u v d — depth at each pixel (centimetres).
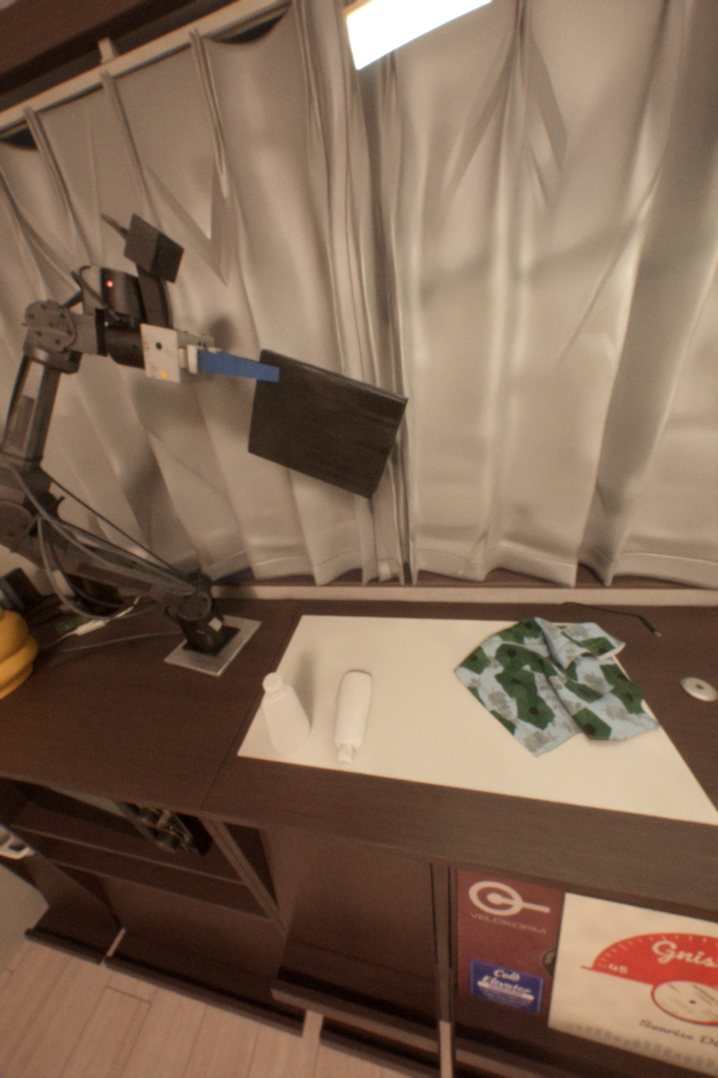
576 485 56.5
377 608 71.4
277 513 75.8
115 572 53.7
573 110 40.9
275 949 76.1
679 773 37.8
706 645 52.3
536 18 37.9
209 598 59.8
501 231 44.5
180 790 43.7
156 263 39.3
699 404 51.5
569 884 31.7
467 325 51.9
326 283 55.1
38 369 41.6
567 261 47.1
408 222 48.6
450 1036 71.9
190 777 45.0
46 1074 74.5
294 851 50.2
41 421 44.2
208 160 49.6
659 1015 41.7
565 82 40.0
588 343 48.3
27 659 64.4
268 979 80.7
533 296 51.1
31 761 50.3
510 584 70.6
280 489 73.8
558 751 41.5
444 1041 71.5
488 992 48.9
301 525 70.5
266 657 62.9
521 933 43.4
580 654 52.7
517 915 42.5
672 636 54.7
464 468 61.7
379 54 24.3
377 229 52.0
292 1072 70.6
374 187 50.0
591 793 37.2
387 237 46.6
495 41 39.3
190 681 60.2
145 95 47.2
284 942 74.2
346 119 44.2
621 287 43.7
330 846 47.9
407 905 48.2
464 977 49.1
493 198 43.6
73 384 65.4
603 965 41.2
